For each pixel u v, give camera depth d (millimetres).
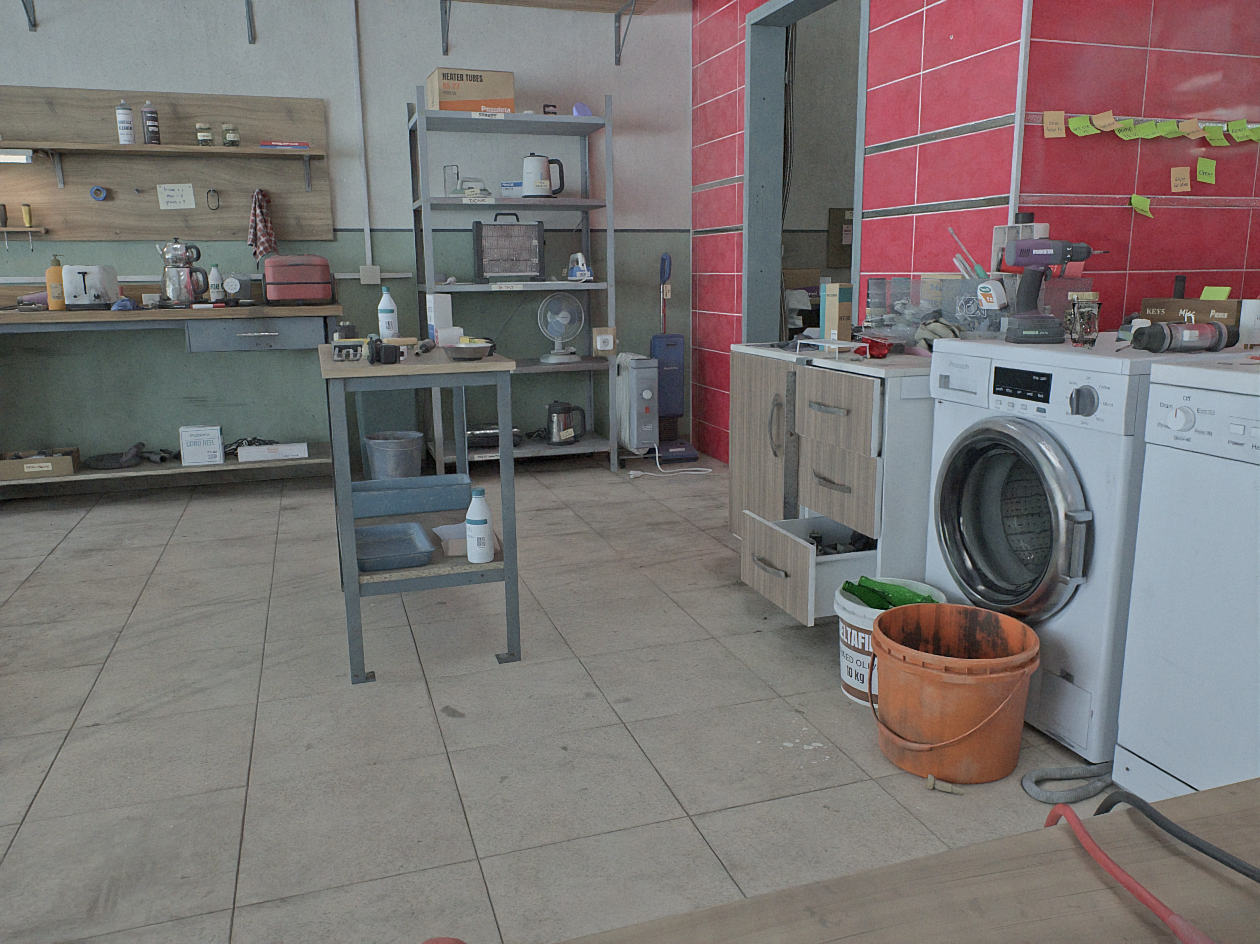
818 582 2402
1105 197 2980
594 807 1842
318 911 1551
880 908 255
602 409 5323
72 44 4212
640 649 2607
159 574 3310
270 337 4155
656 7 4990
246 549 3599
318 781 1948
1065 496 1907
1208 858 275
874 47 3501
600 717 2213
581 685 2385
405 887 1609
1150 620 1769
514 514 2455
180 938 1491
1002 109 2893
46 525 3981
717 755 2034
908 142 3350
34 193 4254
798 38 5269
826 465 2597
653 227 5214
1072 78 2858
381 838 1749
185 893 1600
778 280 4704
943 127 3163
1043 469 1945
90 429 4529
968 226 3081
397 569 2418
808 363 2665
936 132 3199
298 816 1823
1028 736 2100
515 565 2481
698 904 1557
